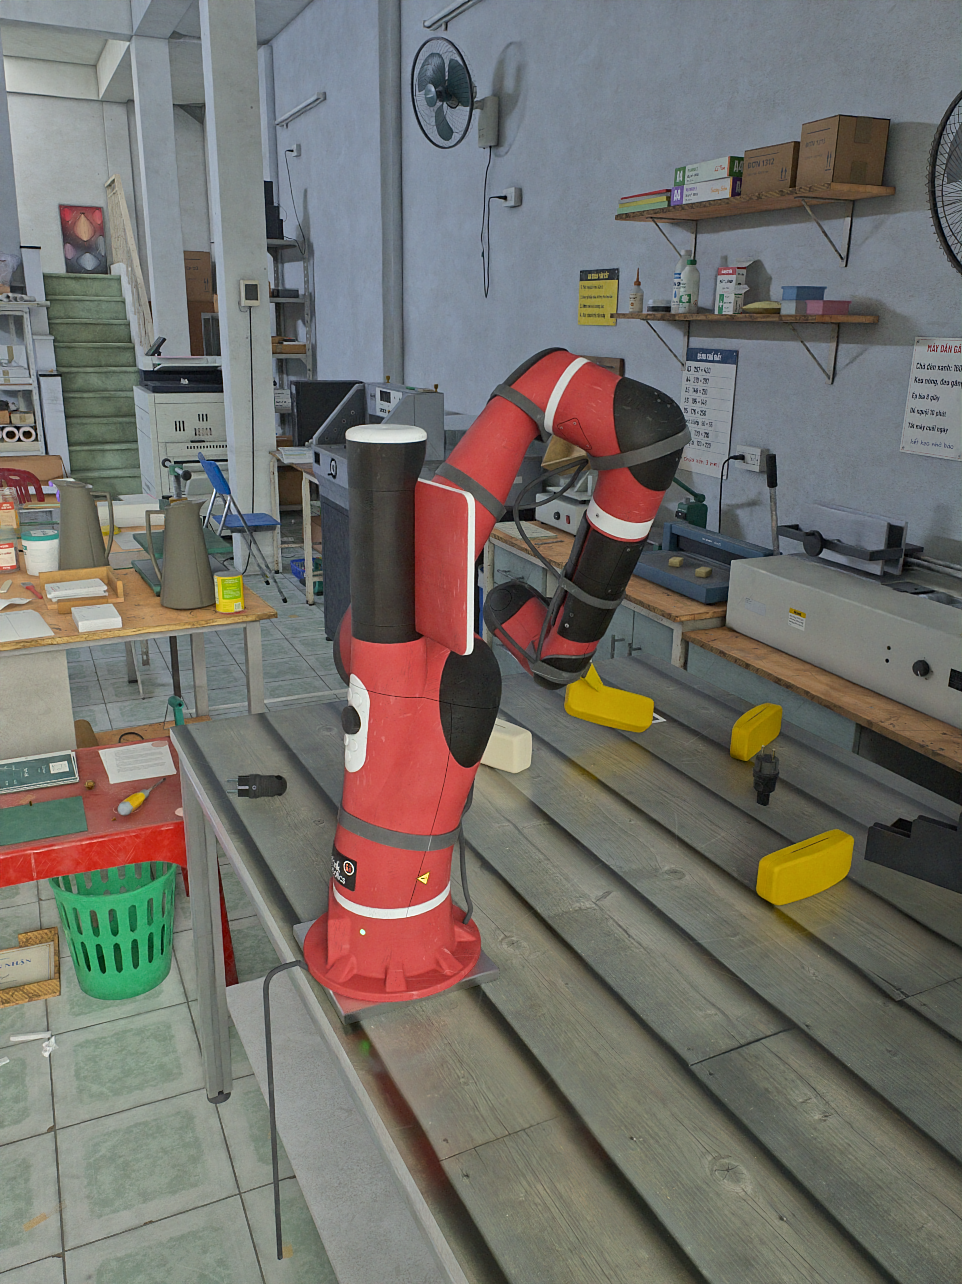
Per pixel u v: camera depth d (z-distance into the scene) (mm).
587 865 1446
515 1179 921
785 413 3191
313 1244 1800
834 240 2931
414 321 5938
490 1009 1144
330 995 1146
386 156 5885
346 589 4669
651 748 1843
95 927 2558
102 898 2293
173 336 8479
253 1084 2166
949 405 2630
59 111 10175
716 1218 885
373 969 1156
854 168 2669
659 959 1238
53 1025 2335
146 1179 1928
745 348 3329
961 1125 993
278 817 1568
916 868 1426
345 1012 1112
